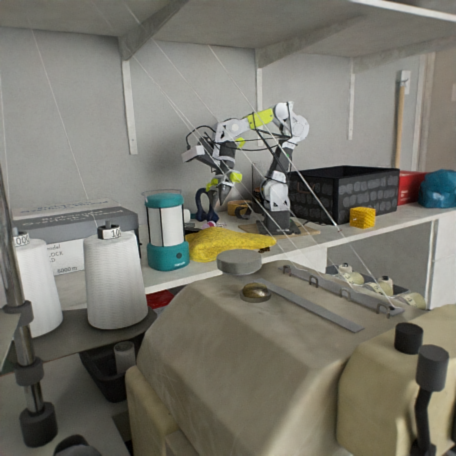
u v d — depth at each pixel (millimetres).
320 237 1201
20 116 1191
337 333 250
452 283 1636
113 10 1015
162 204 921
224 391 247
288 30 1299
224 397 244
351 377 213
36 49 1180
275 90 1673
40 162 1245
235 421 229
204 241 1037
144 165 1429
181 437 298
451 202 1519
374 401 199
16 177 1217
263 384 231
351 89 1893
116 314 445
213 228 1108
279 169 1219
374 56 1760
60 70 1225
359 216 1281
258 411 222
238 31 1284
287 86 1702
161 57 1386
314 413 217
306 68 1739
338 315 269
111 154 1358
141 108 1383
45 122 1230
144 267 995
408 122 2193
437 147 3175
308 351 231
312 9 1078
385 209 1464
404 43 1589
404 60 2075
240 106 1596
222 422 236
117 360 472
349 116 1922
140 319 464
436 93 3112
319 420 220
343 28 1215
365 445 207
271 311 283
